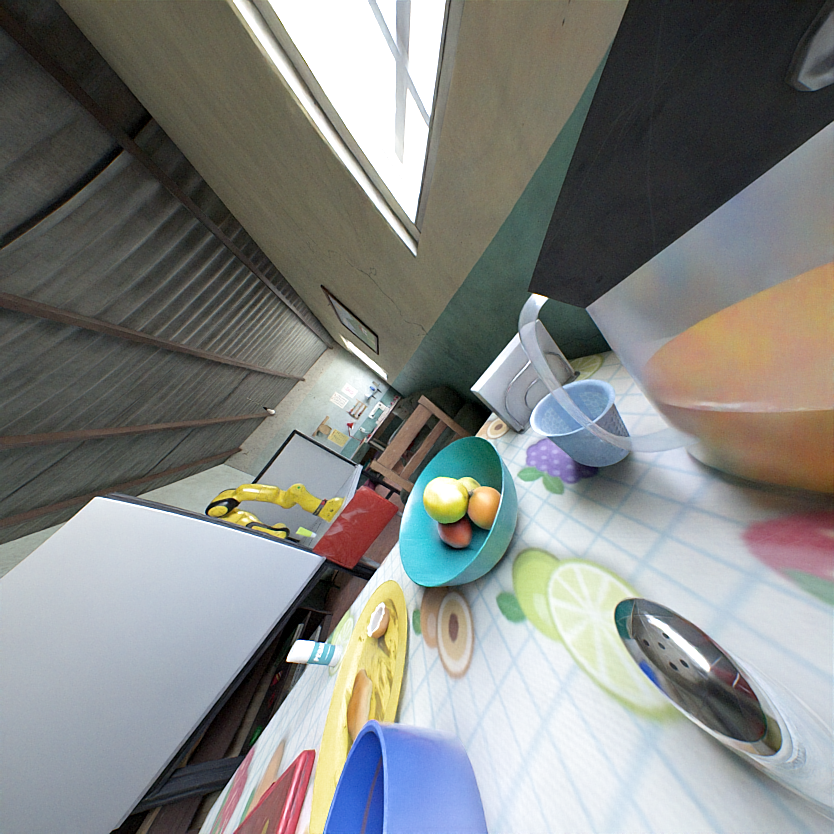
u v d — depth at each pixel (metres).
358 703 0.264
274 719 0.447
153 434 1.811
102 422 1.450
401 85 0.352
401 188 0.417
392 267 0.558
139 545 0.737
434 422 1.242
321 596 2.447
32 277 0.916
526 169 0.242
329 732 0.286
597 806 0.128
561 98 0.201
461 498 0.250
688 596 0.136
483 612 0.221
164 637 0.826
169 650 0.842
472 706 0.187
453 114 0.251
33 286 0.938
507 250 0.321
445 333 0.673
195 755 1.207
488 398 0.313
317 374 3.369
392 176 0.410
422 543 0.303
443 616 0.257
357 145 0.390
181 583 0.798
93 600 0.744
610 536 0.176
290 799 0.278
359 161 0.411
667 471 0.174
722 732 0.077
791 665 0.112
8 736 0.780
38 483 1.502
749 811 0.107
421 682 0.234
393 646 0.290
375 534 0.795
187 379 1.666
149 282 1.121
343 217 0.527
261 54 0.368
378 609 0.338
